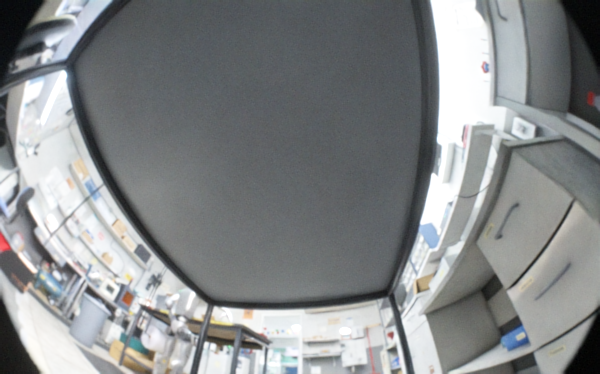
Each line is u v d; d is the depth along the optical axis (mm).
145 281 3095
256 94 363
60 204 1337
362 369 2574
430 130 362
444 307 779
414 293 1106
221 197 512
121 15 192
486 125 581
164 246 665
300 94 365
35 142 800
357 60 321
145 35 250
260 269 709
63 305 825
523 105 203
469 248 449
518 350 149
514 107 234
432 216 1457
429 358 676
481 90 607
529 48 119
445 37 686
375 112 382
